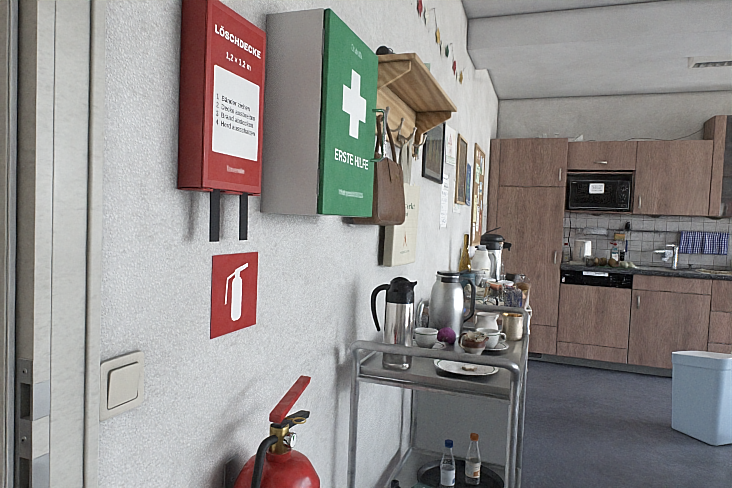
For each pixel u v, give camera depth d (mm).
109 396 682
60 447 610
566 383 4208
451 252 3185
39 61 559
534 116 5275
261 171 938
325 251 1355
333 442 1482
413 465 2063
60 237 595
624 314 4518
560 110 5188
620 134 5007
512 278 3282
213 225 823
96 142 628
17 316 578
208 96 782
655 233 4921
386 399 1982
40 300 575
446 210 2946
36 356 574
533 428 3242
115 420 708
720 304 4268
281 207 1019
